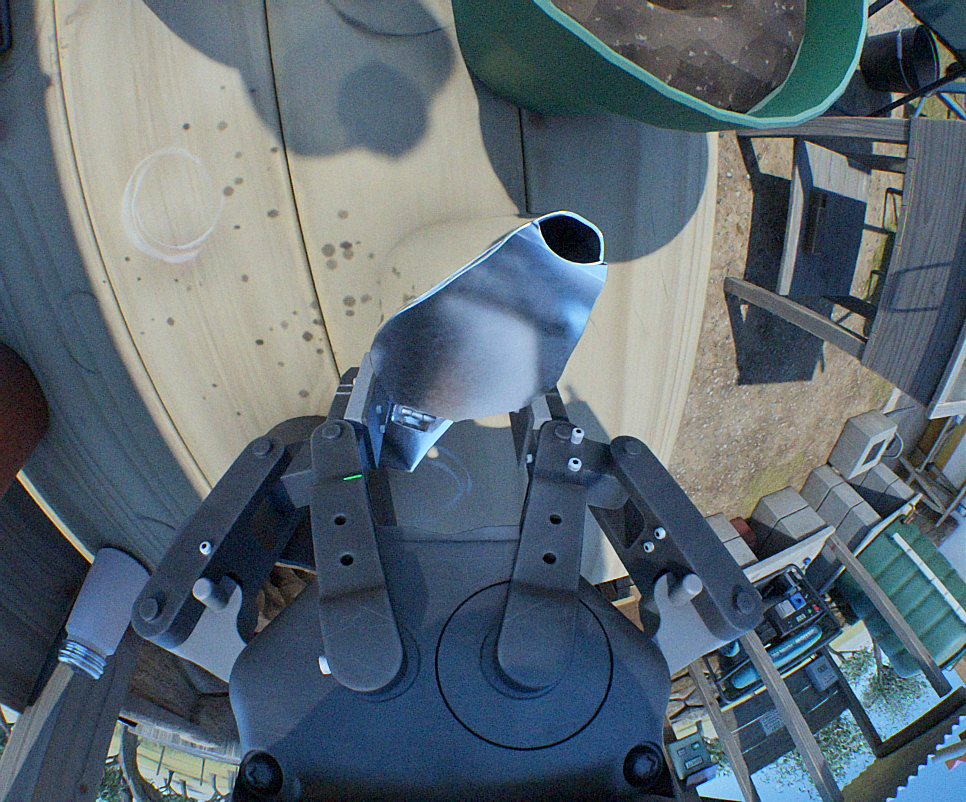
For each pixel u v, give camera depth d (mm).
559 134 126
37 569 192
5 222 86
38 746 103
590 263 59
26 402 125
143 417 165
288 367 166
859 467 1630
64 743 123
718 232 973
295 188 124
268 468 82
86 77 68
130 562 218
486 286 64
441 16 93
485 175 133
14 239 92
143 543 221
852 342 625
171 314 140
